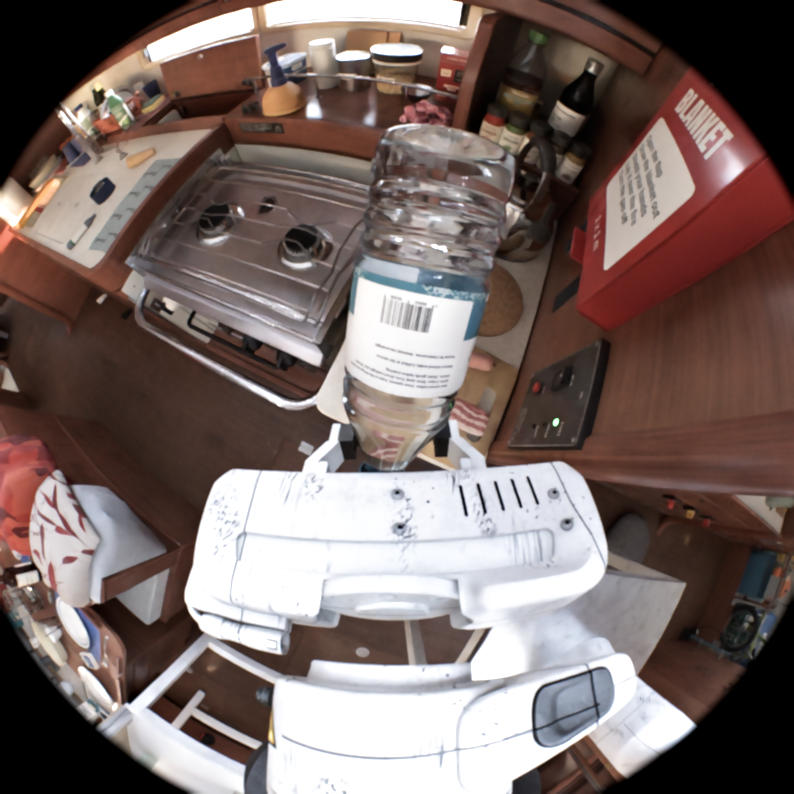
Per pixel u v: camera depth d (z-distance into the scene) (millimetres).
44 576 317
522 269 493
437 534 118
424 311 112
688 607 1138
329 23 361
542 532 115
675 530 1241
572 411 237
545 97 455
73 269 409
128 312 1211
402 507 130
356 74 434
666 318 155
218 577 100
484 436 433
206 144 487
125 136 503
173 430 1254
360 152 529
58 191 496
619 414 184
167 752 274
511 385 446
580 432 213
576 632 317
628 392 182
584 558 94
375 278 113
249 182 569
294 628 1128
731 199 61
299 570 107
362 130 464
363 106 475
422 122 449
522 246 432
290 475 147
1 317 1312
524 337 472
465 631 1151
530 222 372
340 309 511
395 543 119
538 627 320
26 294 809
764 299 65
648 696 149
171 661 1016
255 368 936
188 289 484
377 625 1149
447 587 95
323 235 532
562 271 417
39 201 493
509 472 141
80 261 433
